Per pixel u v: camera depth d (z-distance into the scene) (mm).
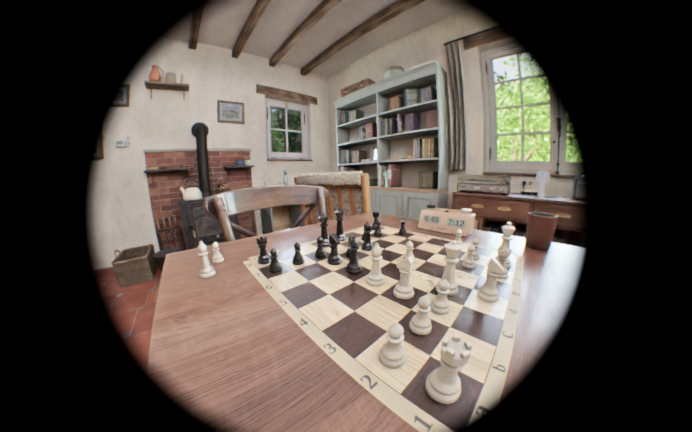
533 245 393
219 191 2352
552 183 1274
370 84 2327
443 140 1814
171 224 2009
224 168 2318
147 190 1806
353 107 2760
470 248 338
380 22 1695
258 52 2286
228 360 164
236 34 1846
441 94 1715
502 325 188
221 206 589
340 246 500
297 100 2906
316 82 3082
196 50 1855
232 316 233
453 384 119
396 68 1976
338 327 219
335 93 3141
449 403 116
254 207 756
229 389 133
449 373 120
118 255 1479
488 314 212
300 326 221
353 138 2968
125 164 1614
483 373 135
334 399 131
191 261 401
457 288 269
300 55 2473
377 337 200
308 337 203
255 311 247
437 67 1621
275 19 1702
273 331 211
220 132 2265
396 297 274
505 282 276
